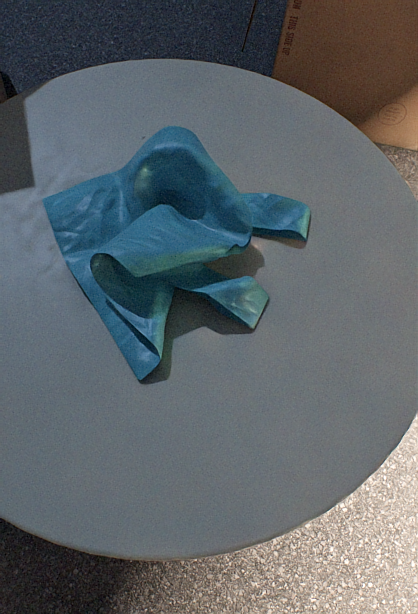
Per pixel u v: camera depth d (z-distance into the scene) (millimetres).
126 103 608
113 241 439
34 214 525
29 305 476
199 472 412
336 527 958
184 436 425
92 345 460
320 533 952
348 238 528
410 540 952
